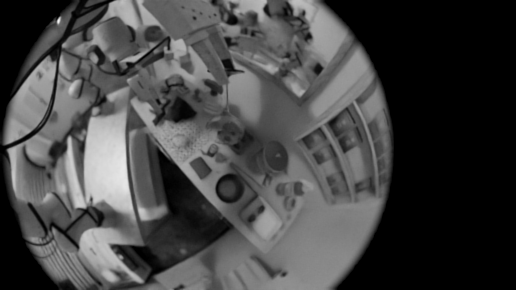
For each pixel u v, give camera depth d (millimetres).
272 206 451
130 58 185
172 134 559
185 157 523
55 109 917
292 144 389
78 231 185
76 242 142
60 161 837
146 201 1020
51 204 121
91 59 162
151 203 1016
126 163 563
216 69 154
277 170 346
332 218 216
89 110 1730
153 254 1001
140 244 420
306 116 263
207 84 404
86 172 529
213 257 759
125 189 516
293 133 355
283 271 216
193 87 675
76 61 226
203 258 828
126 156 581
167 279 483
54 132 1127
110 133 620
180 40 439
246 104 482
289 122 345
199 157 513
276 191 470
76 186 746
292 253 283
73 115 1430
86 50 2433
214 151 524
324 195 305
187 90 642
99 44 120
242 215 441
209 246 1008
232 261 567
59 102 934
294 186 351
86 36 109
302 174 411
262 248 376
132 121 1602
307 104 235
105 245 583
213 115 554
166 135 557
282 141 433
